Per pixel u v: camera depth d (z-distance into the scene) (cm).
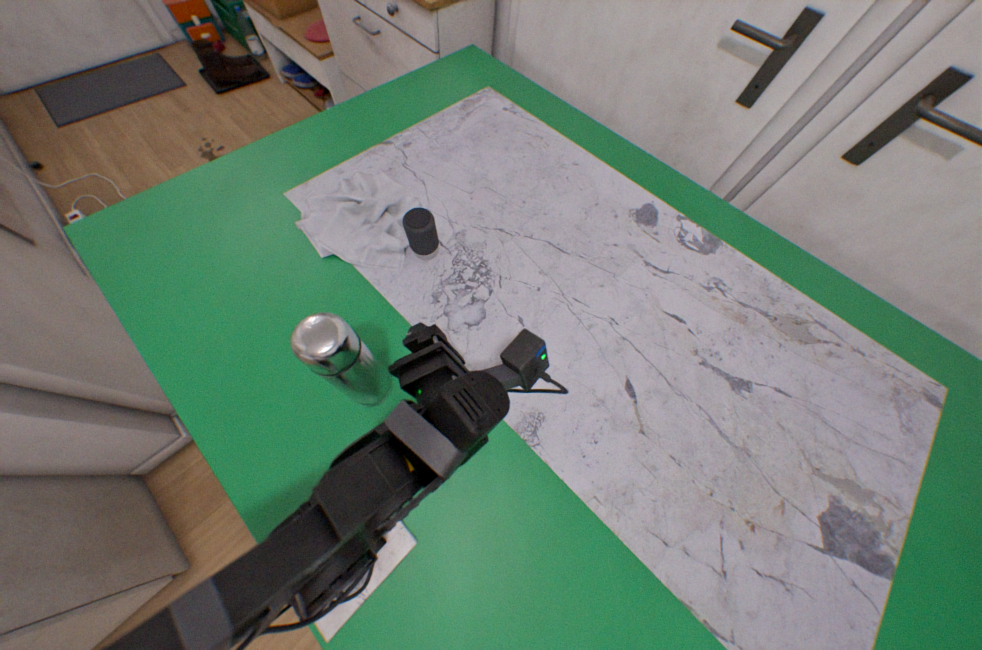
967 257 71.9
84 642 85.7
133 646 16.1
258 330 60.1
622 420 57.3
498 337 62.7
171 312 60.5
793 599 47.6
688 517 51.4
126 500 105.0
